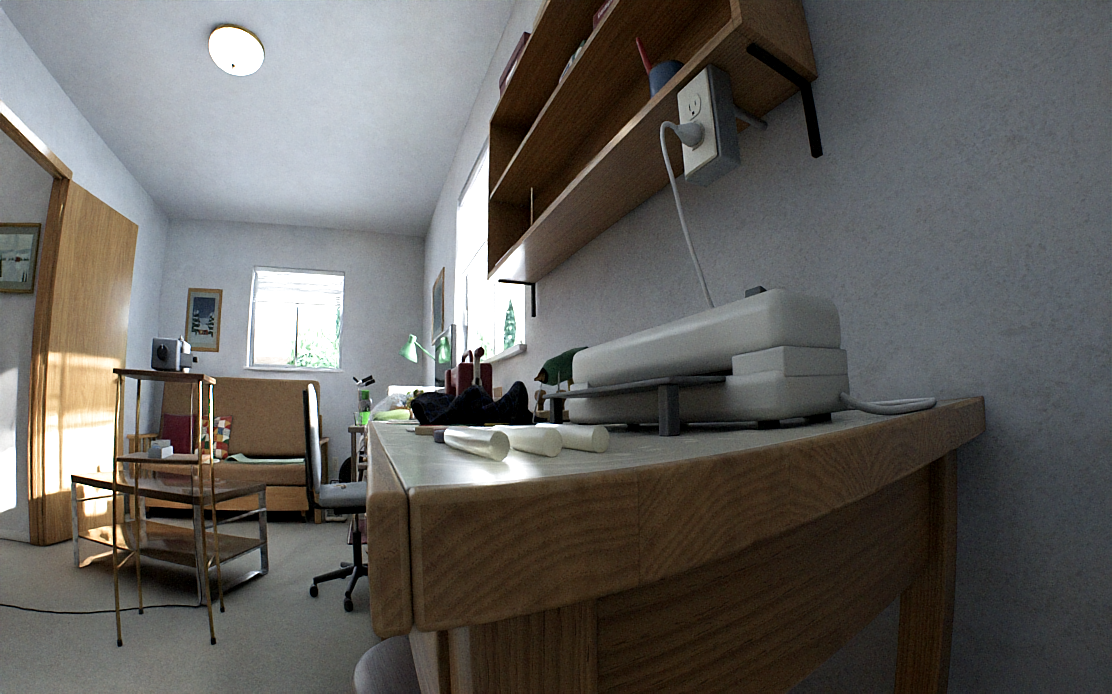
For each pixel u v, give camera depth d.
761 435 0.253
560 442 0.209
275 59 2.201
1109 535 0.234
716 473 0.161
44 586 1.267
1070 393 0.288
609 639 0.188
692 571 0.213
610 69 0.992
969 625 0.368
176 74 2.058
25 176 1.780
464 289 3.237
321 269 4.531
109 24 1.533
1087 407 0.269
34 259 1.796
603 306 1.224
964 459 0.401
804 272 0.639
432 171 3.712
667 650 0.202
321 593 2.086
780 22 0.555
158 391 3.573
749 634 0.229
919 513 0.356
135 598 1.523
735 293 0.779
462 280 3.237
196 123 2.536
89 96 1.910
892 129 0.492
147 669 1.072
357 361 4.625
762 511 0.171
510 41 2.156
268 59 2.186
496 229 1.633
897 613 0.461
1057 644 0.267
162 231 3.621
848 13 0.539
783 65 0.568
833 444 0.201
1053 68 0.286
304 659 1.436
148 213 3.274
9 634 0.843
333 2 1.932
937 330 0.442
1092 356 0.266
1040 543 0.304
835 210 0.584
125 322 2.682
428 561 0.112
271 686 1.220
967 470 0.396
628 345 0.472
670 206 0.959
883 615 0.479
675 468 0.153
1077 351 0.282
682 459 0.170
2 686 0.627
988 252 0.379
